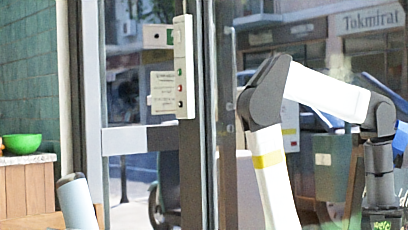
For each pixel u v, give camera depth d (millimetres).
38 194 3196
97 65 3225
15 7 3830
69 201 1630
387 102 1249
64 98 3294
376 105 1247
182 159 2404
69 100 3310
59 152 3301
